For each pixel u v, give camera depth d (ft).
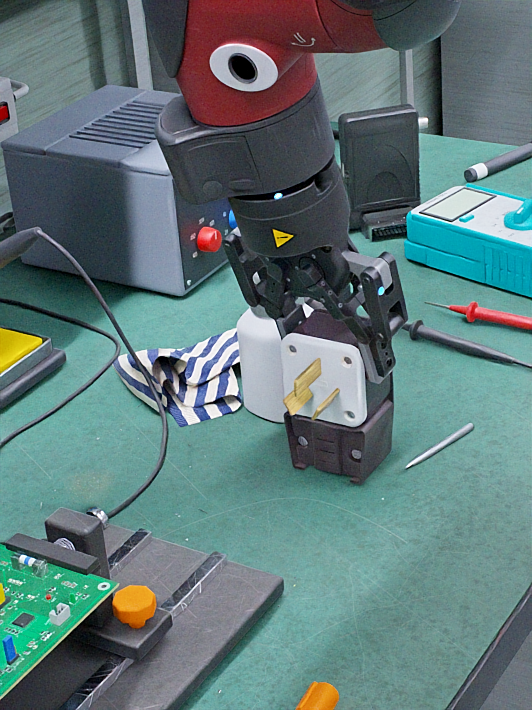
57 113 4.691
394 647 2.994
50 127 4.582
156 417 3.849
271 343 3.657
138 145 4.391
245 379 3.778
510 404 3.770
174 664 2.911
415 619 3.065
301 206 3.085
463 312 4.158
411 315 4.231
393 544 3.294
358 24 2.606
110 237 4.444
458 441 3.639
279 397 3.728
